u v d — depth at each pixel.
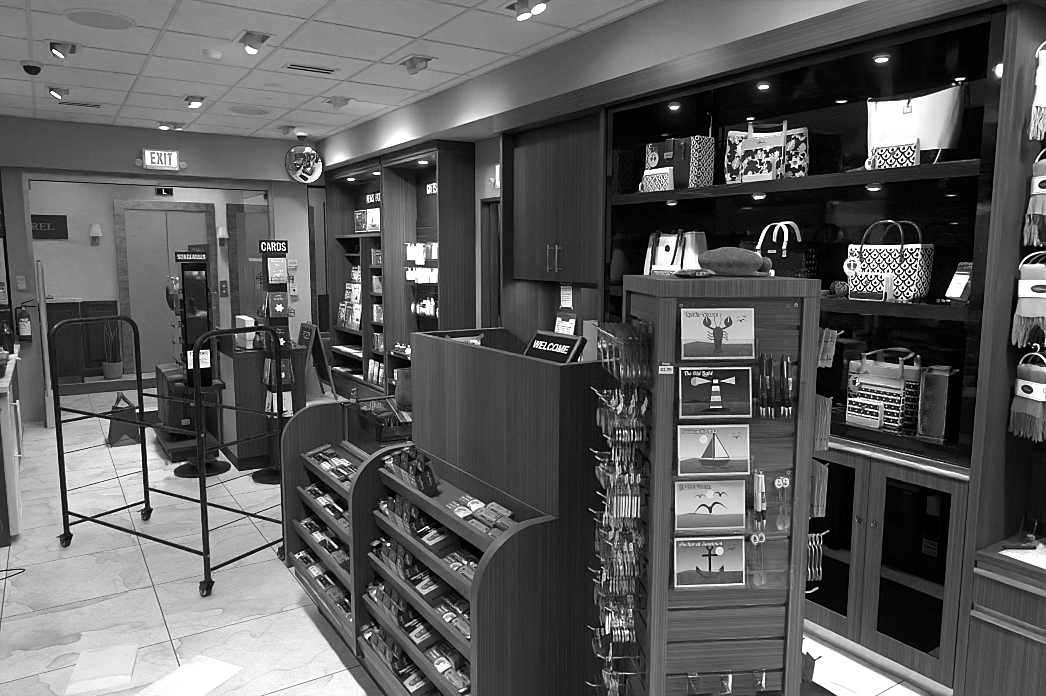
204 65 4.768
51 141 6.761
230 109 6.194
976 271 2.484
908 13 2.548
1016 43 2.326
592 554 1.960
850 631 2.958
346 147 7.265
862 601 2.905
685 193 3.580
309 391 8.611
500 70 4.794
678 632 1.600
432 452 2.495
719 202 3.821
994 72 2.398
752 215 3.760
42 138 6.722
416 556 2.278
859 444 2.889
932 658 2.682
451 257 6.116
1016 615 2.434
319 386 8.670
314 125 7.006
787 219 3.585
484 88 4.979
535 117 4.484
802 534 1.583
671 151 3.816
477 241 6.204
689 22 3.401
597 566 1.974
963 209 2.898
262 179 7.795
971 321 2.508
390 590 2.417
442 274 6.087
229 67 4.818
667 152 3.836
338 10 3.684
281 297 5.224
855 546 2.915
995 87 2.398
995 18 2.385
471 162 6.124
